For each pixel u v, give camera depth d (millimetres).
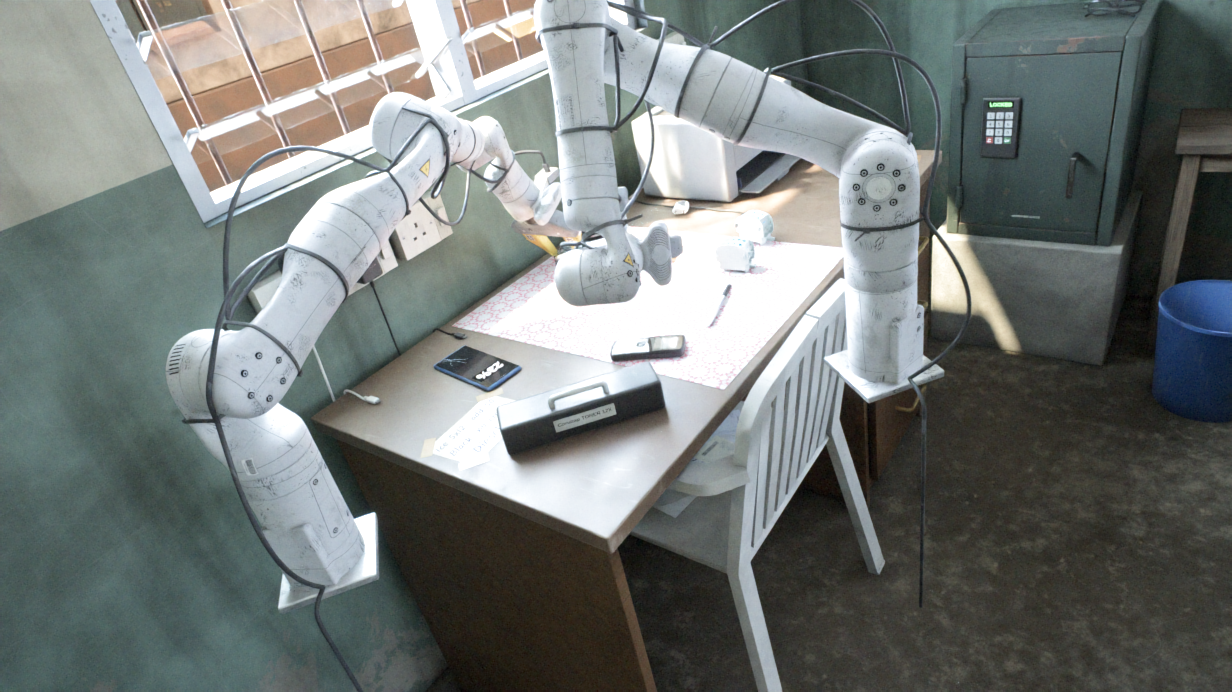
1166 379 1942
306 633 1410
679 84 925
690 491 1129
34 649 1056
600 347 1296
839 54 891
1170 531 1669
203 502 1212
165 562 1180
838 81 2623
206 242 1146
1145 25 1801
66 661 1091
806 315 1169
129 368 1091
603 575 1015
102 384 1067
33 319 989
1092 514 1746
